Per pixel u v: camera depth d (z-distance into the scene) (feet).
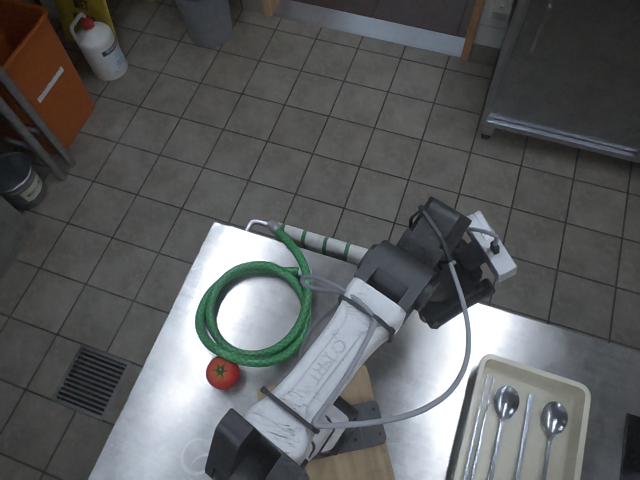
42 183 7.003
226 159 7.248
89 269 6.620
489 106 6.513
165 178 7.158
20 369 6.107
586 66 5.630
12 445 5.746
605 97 5.890
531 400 3.036
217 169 7.184
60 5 7.908
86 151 7.413
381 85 7.690
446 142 7.208
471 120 7.348
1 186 6.947
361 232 6.674
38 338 6.259
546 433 2.967
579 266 6.347
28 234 6.829
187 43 8.225
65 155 7.063
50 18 8.603
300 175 7.082
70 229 6.881
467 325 1.835
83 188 7.147
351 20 8.269
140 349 6.146
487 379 3.109
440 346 3.215
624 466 2.874
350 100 7.596
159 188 7.093
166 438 3.055
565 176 6.894
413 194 6.879
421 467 2.929
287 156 7.225
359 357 1.689
